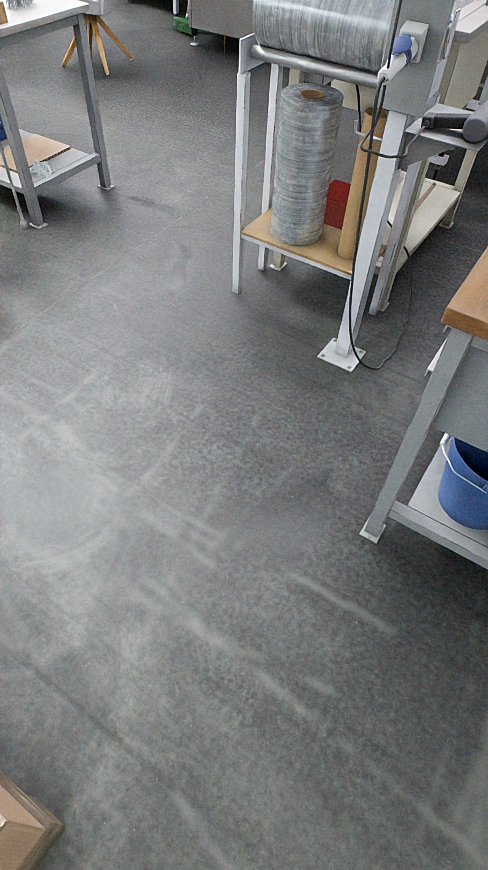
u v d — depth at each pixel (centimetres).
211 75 437.6
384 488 153.4
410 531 174.5
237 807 126.4
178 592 159.3
